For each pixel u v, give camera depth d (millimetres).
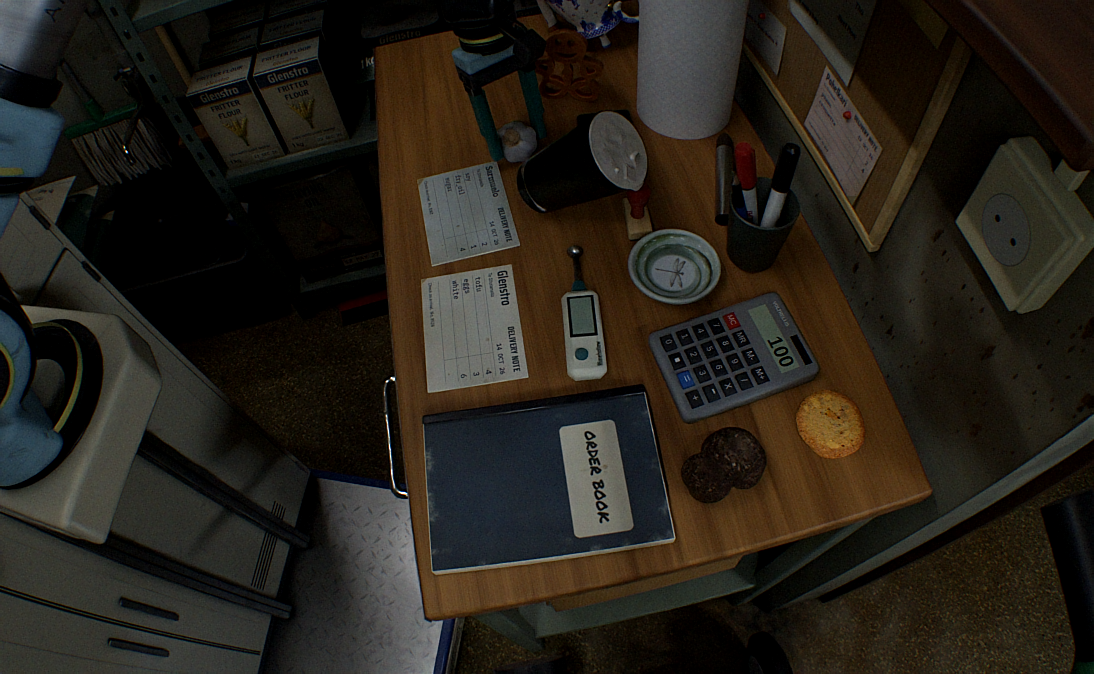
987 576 1193
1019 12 203
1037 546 1204
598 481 574
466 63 659
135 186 1709
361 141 1245
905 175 513
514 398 638
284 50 1103
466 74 676
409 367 665
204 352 1670
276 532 1087
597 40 917
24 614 557
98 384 419
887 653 1149
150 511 783
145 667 759
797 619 1212
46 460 379
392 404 1543
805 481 568
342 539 1222
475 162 805
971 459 512
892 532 679
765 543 545
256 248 1424
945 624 1159
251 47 1128
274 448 1113
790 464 577
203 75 1099
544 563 555
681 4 630
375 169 1352
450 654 1122
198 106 1098
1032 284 362
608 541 546
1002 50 197
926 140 475
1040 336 401
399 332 688
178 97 1517
